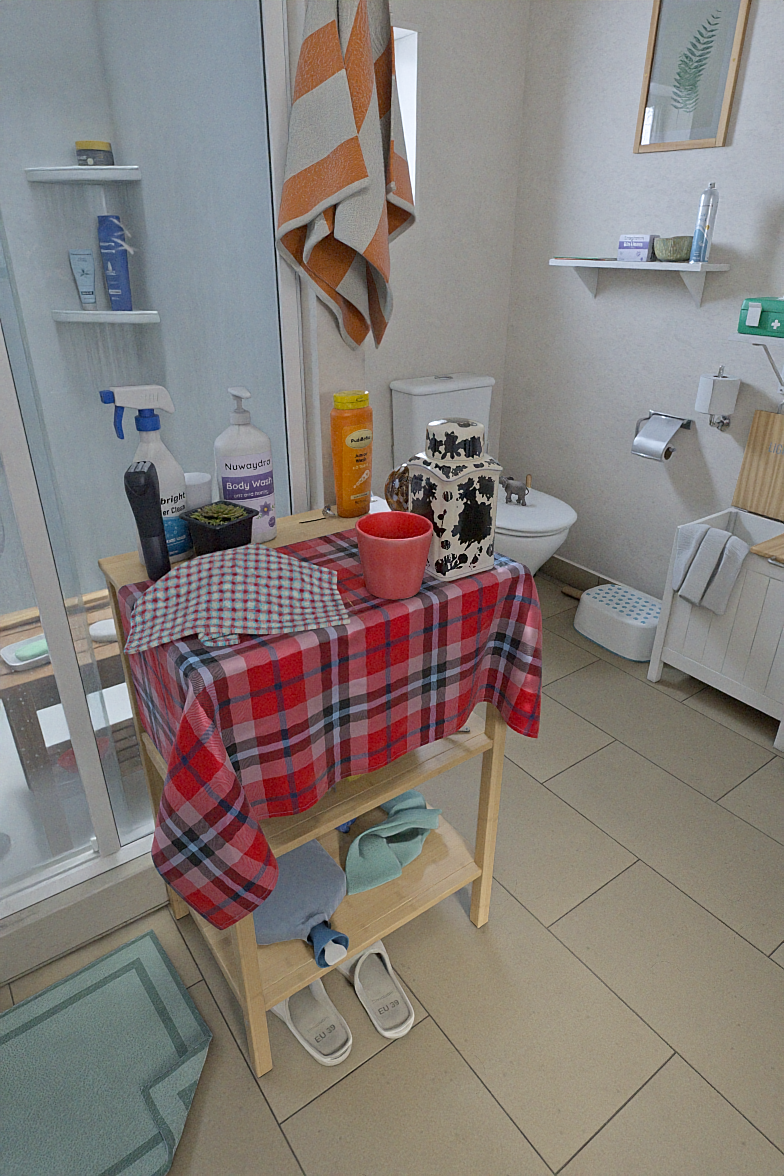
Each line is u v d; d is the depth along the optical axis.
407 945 1.367
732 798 1.735
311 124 1.014
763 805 1.713
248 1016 1.067
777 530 2.021
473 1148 1.054
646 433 2.261
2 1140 1.051
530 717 1.100
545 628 2.505
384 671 0.948
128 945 1.352
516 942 1.373
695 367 2.156
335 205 1.051
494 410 2.865
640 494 2.440
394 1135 1.070
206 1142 1.059
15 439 1.022
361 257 1.142
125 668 1.146
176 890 0.886
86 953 1.344
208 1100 1.112
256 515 1.028
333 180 1.018
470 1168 1.031
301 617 0.902
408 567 0.926
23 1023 1.213
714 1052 1.183
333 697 0.916
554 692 2.145
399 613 0.930
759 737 1.951
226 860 0.840
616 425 2.448
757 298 1.762
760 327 1.752
